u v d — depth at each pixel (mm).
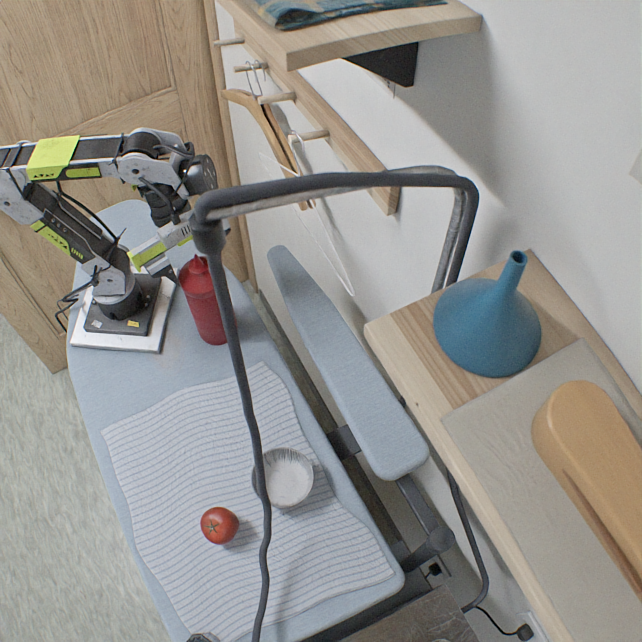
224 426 999
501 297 445
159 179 771
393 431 885
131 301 1059
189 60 1335
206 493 936
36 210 813
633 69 323
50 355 1964
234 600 841
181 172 789
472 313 464
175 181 777
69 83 1201
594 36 340
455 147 597
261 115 1027
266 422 1004
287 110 1044
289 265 1050
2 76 1073
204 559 876
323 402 1940
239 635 809
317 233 1210
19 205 796
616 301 457
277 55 409
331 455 974
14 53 1046
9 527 1741
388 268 932
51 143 752
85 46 1142
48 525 1757
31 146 753
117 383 1042
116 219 1256
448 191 654
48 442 1920
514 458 436
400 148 714
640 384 463
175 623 817
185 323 1110
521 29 407
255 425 674
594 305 490
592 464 385
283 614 829
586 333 497
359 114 776
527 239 550
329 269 1241
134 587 1663
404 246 838
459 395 467
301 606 837
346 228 1034
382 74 572
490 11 429
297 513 919
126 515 911
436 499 1210
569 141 427
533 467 431
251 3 427
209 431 994
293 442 984
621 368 477
